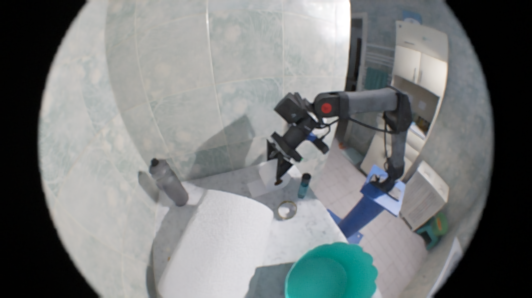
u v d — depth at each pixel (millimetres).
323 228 329
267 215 303
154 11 158
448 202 418
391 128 305
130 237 177
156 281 154
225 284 147
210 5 212
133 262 133
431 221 544
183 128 376
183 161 436
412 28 401
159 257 225
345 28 341
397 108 257
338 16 308
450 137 478
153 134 344
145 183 350
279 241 310
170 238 287
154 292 116
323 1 266
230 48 301
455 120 388
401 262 500
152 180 402
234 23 263
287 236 321
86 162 112
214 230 235
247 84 374
